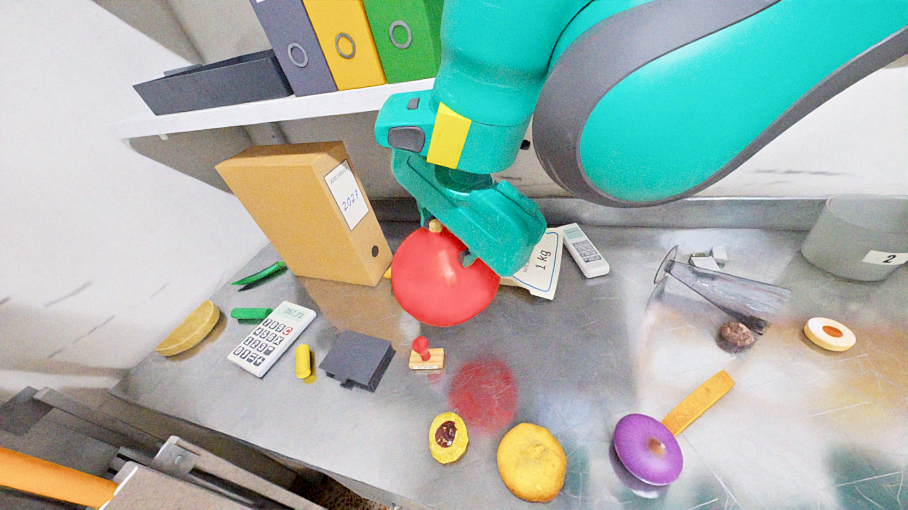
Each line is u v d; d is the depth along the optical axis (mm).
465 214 318
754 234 653
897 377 417
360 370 554
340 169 609
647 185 141
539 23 186
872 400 403
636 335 529
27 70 546
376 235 733
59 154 584
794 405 414
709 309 541
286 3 376
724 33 108
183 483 398
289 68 429
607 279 632
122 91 664
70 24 592
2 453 269
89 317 628
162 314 743
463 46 201
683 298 567
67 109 591
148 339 719
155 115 587
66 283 597
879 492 340
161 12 723
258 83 471
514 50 195
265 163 586
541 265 667
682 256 642
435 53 371
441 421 462
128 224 680
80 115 607
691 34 111
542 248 703
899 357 435
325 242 682
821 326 470
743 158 136
